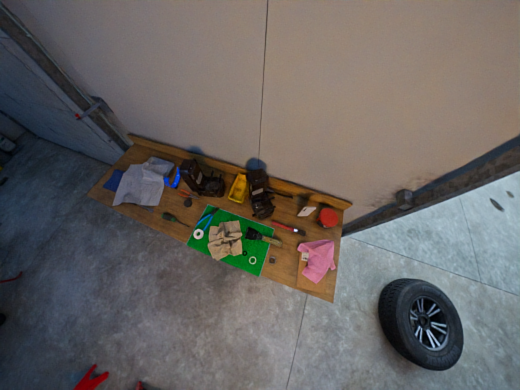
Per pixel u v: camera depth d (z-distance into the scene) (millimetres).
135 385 1131
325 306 1462
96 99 915
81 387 971
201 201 1006
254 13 354
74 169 2217
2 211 1846
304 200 1022
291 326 1384
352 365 1235
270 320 1405
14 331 1219
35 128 2095
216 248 852
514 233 1813
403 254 1698
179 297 1478
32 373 1086
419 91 365
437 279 1562
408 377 1169
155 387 1136
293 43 385
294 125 615
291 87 491
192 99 678
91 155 2173
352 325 1383
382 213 822
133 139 1196
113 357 1214
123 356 1225
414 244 1753
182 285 1529
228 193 1038
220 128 785
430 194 568
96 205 1930
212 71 532
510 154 335
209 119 755
